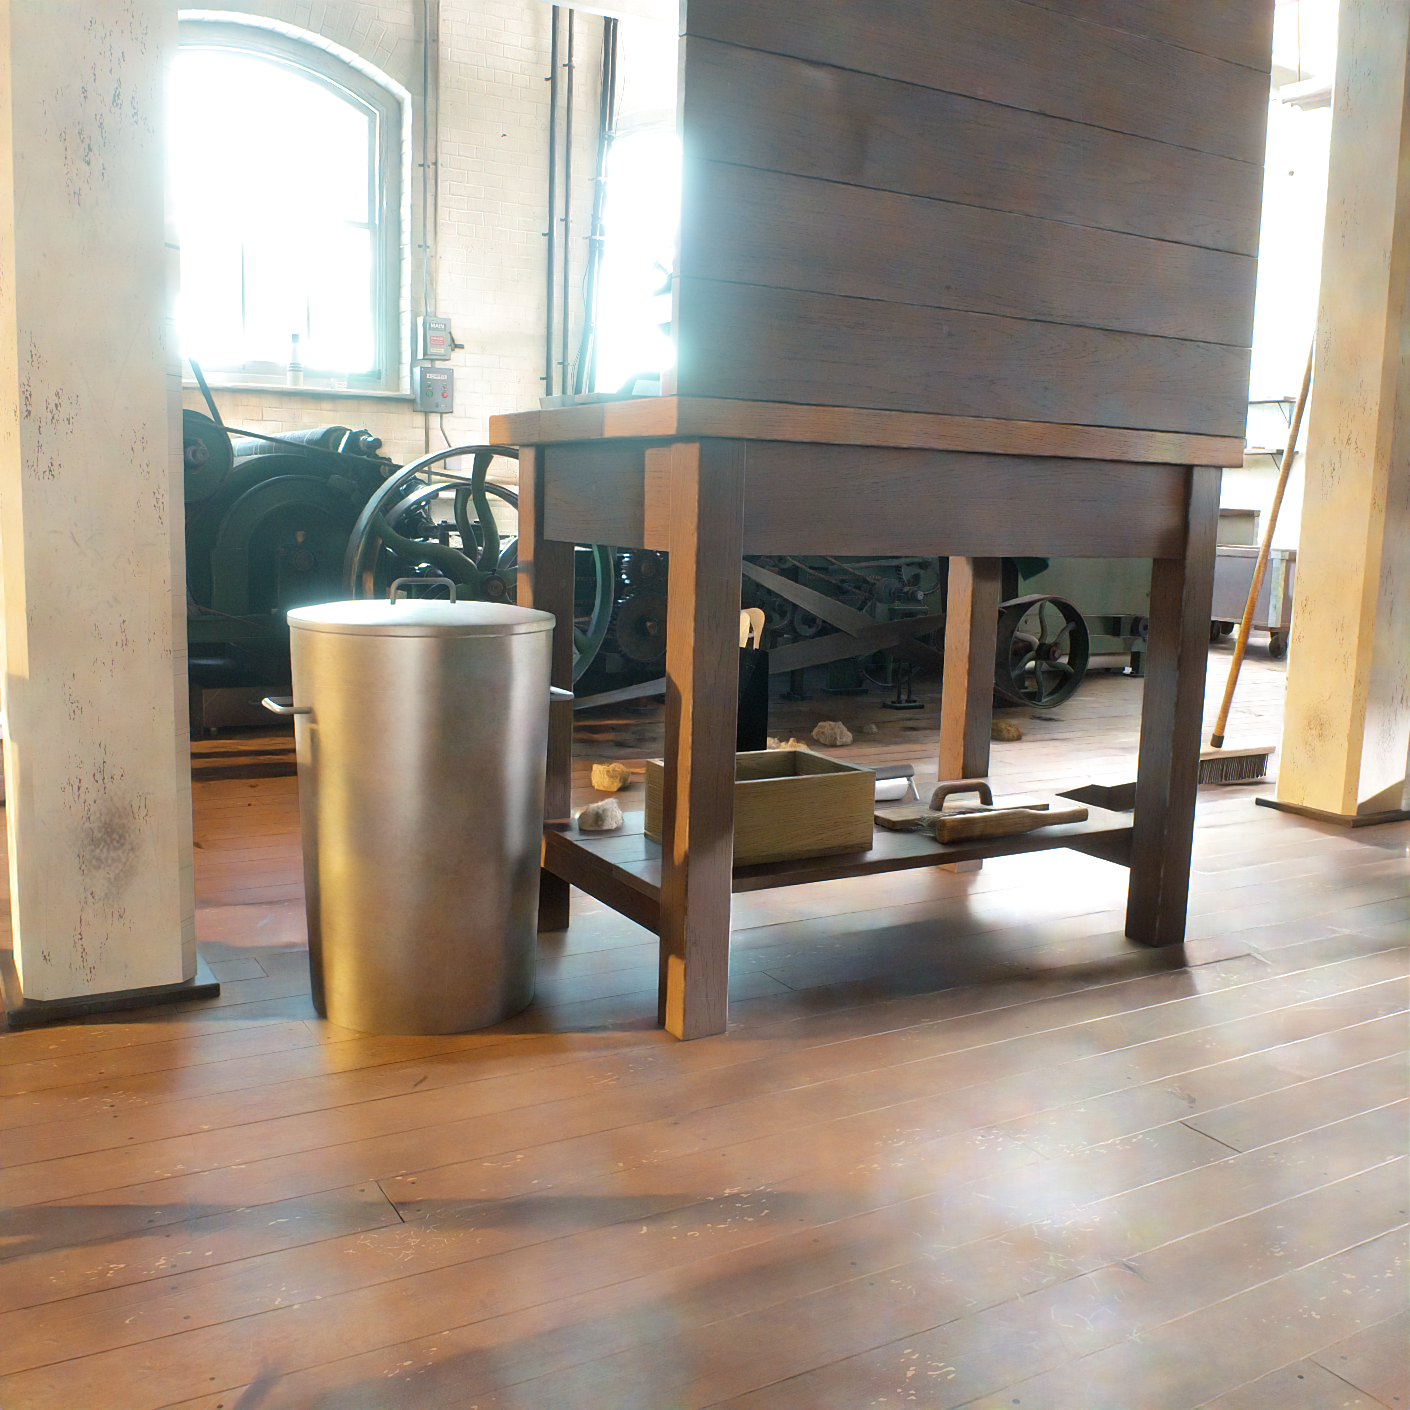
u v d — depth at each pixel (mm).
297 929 2372
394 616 1849
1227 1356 1228
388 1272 1330
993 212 1986
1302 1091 1809
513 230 8169
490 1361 1197
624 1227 1429
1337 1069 1886
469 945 1922
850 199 1862
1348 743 3399
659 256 6764
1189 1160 1609
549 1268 1348
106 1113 1646
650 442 1954
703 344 1781
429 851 1874
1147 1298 1320
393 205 7992
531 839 1990
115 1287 1285
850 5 1819
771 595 5165
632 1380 1176
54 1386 1136
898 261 1915
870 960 2298
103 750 1935
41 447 1841
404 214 7935
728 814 1914
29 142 1780
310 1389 1149
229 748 3996
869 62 1847
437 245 7928
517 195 8150
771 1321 1269
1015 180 1998
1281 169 10044
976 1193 1521
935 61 1900
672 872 1928
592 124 8320
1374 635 3353
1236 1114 1736
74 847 1933
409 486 4342
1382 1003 2148
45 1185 1469
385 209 7965
